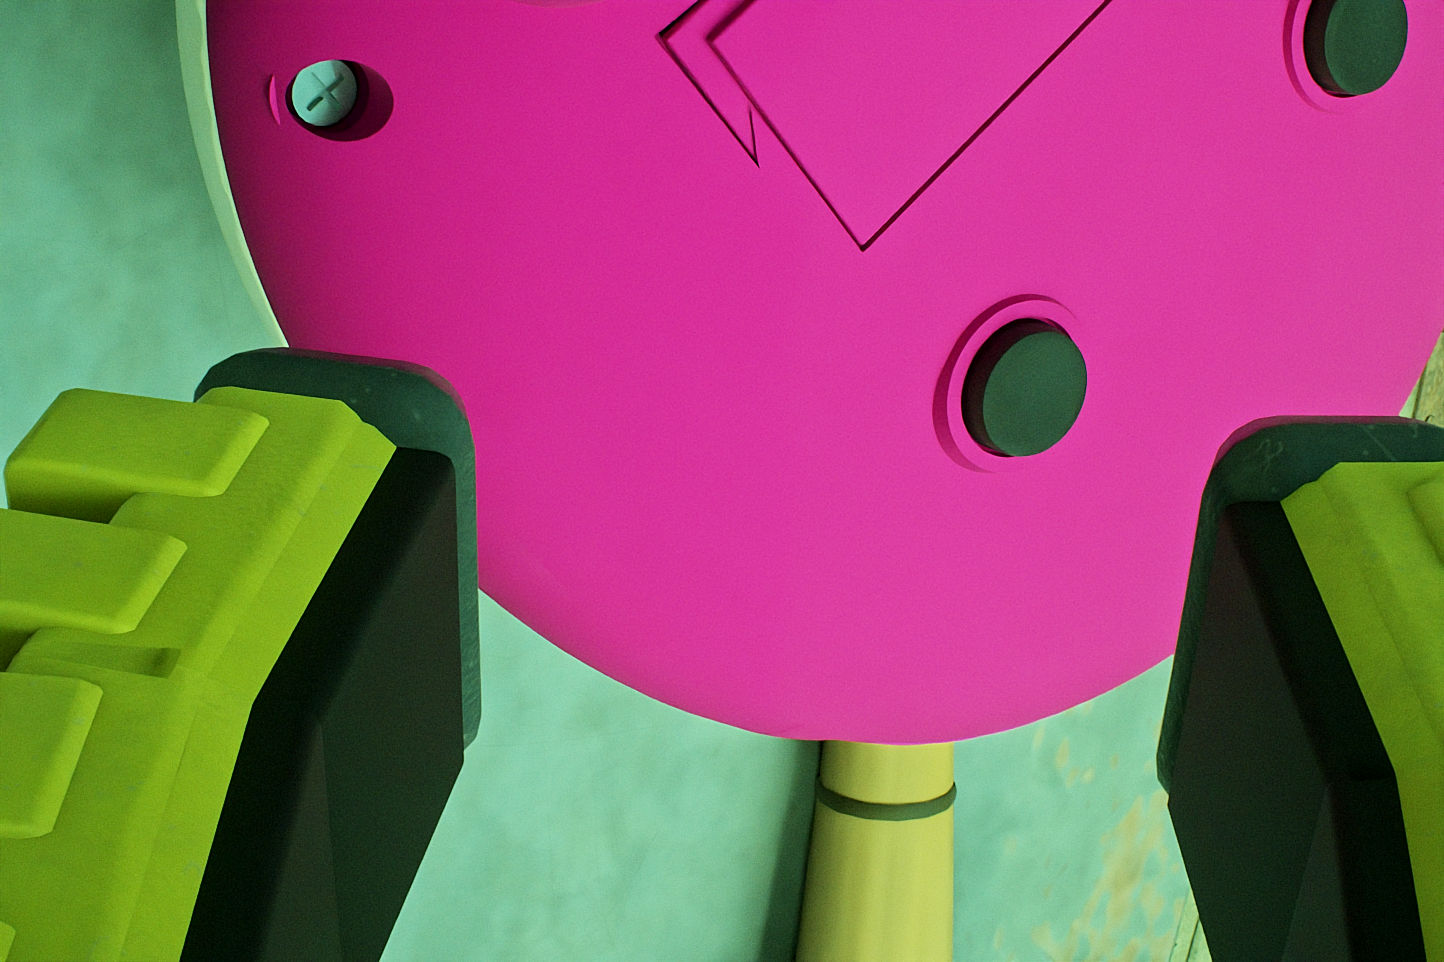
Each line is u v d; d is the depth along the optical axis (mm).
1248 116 184
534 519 175
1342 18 183
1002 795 304
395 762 103
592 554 177
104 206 218
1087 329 182
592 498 173
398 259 163
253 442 105
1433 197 202
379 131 159
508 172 160
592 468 172
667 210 163
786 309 169
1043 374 178
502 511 174
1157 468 192
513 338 165
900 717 197
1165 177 182
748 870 285
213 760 87
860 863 275
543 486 172
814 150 165
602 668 191
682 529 176
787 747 282
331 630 96
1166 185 182
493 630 255
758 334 169
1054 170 176
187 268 225
